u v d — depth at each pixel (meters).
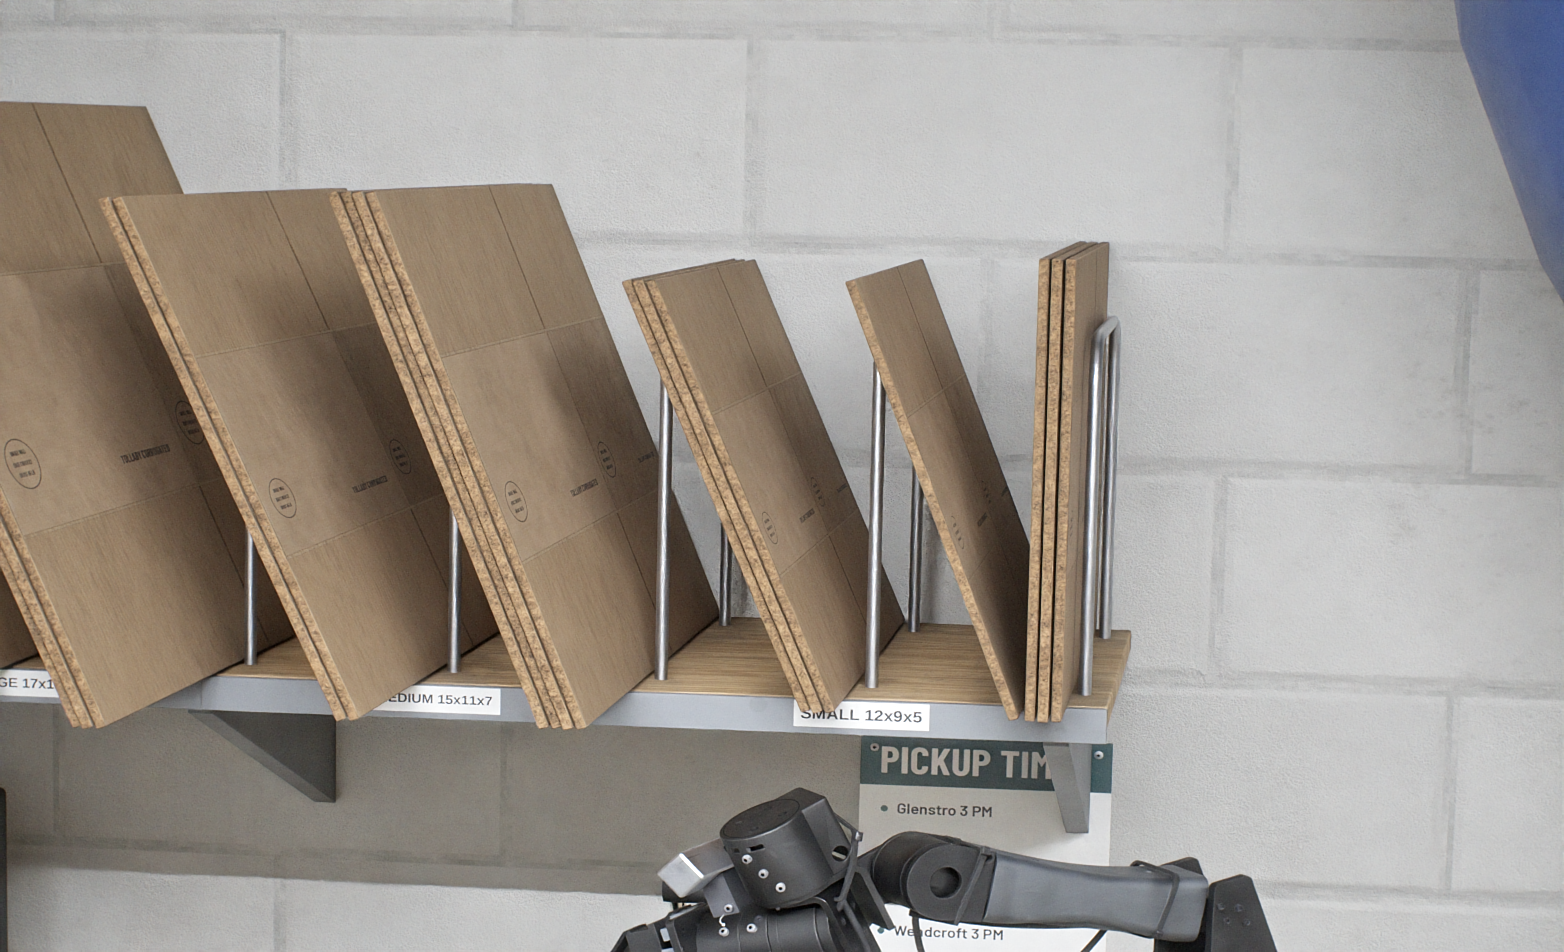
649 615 3.000
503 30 3.270
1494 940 3.255
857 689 2.875
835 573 3.001
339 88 3.294
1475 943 3.258
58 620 2.606
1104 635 3.199
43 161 2.975
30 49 3.325
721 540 3.234
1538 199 2.696
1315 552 3.235
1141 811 3.281
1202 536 3.246
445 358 2.644
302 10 3.290
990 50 3.219
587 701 2.681
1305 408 3.221
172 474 2.971
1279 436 3.227
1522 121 2.654
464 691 2.860
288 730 3.195
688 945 2.527
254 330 2.829
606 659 2.790
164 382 3.045
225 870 3.394
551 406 2.929
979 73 3.222
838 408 3.272
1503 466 3.206
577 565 2.812
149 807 3.396
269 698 2.881
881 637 3.103
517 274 2.989
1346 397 3.216
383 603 2.853
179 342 2.653
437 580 3.032
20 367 2.735
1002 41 3.216
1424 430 3.210
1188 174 3.210
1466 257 3.188
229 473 2.655
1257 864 3.274
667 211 3.271
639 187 3.271
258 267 2.913
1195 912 2.615
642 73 3.259
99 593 2.704
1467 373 3.200
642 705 2.844
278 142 3.307
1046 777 3.285
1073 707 2.808
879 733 2.824
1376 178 3.190
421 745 3.356
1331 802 3.259
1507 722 3.231
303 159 3.306
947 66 3.225
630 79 3.261
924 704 2.817
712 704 2.837
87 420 2.829
